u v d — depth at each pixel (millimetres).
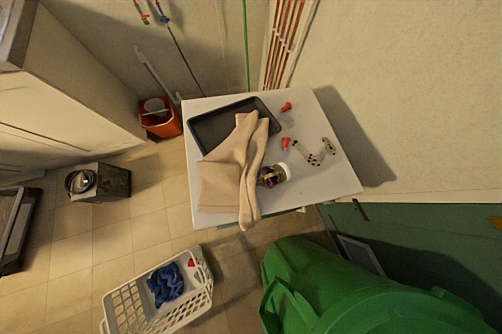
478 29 297
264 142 441
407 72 420
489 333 333
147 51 1005
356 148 669
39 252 1031
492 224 362
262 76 1439
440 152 409
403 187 531
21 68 521
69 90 686
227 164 425
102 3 748
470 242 418
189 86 1373
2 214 980
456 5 311
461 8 307
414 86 415
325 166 471
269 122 517
